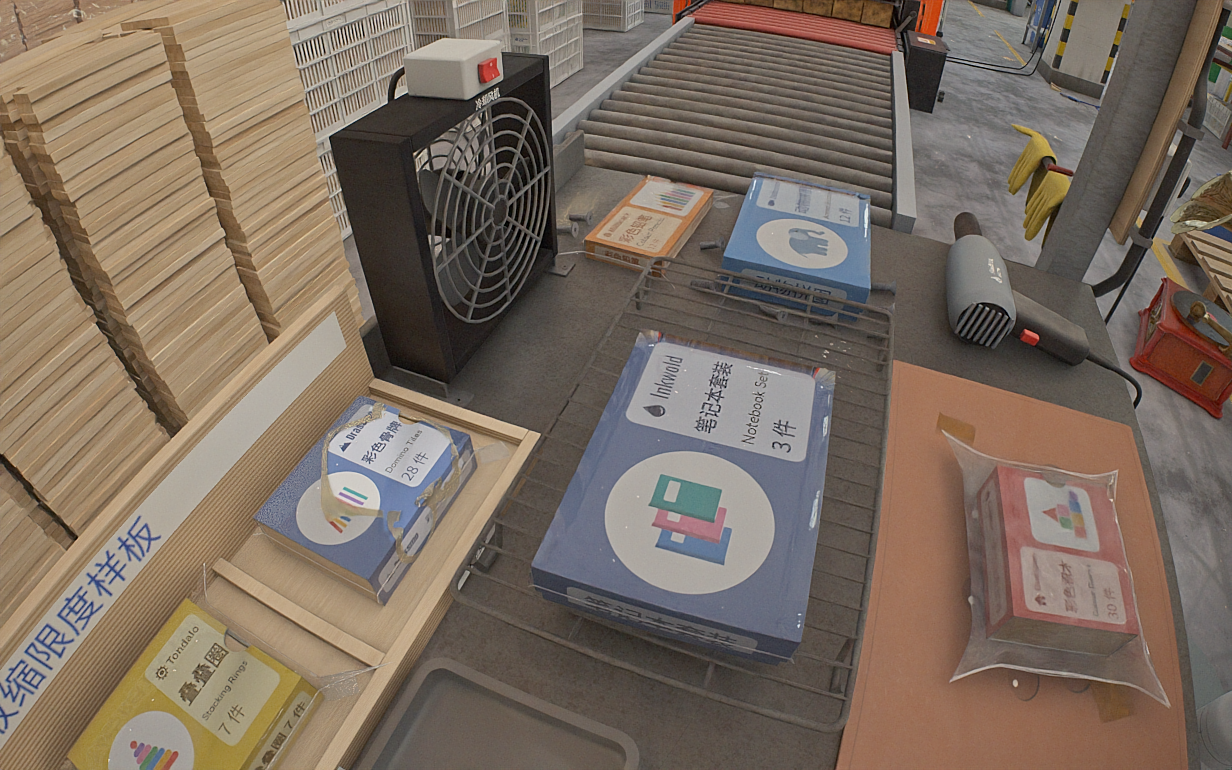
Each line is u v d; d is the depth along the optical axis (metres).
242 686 0.317
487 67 0.460
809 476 0.404
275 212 1.066
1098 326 0.661
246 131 0.951
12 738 0.244
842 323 0.604
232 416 0.404
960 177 2.619
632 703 0.370
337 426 0.478
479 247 0.600
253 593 0.395
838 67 1.366
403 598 0.413
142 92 0.732
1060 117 3.536
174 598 0.375
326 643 0.383
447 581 0.412
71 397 0.751
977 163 2.764
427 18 2.532
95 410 0.790
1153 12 0.509
